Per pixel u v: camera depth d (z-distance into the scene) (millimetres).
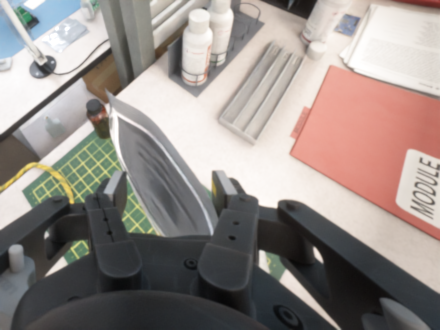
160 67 701
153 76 687
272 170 471
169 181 210
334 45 616
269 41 674
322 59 599
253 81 606
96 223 87
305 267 85
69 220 112
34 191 551
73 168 569
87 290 62
